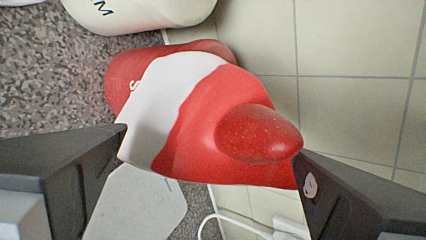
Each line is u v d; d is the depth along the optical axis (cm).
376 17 20.5
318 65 25.4
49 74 26.0
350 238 6.4
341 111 26.4
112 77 29.4
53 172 5.3
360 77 23.6
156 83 12.8
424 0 18.3
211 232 55.5
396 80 21.9
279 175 11.5
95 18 24.7
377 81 22.9
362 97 24.4
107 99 30.9
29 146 6.4
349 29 22.1
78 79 28.4
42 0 23.9
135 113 12.5
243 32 28.7
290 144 7.2
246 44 29.3
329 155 30.1
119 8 21.4
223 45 25.7
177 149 9.9
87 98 29.5
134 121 12.2
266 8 25.7
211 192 52.4
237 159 9.1
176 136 10.1
